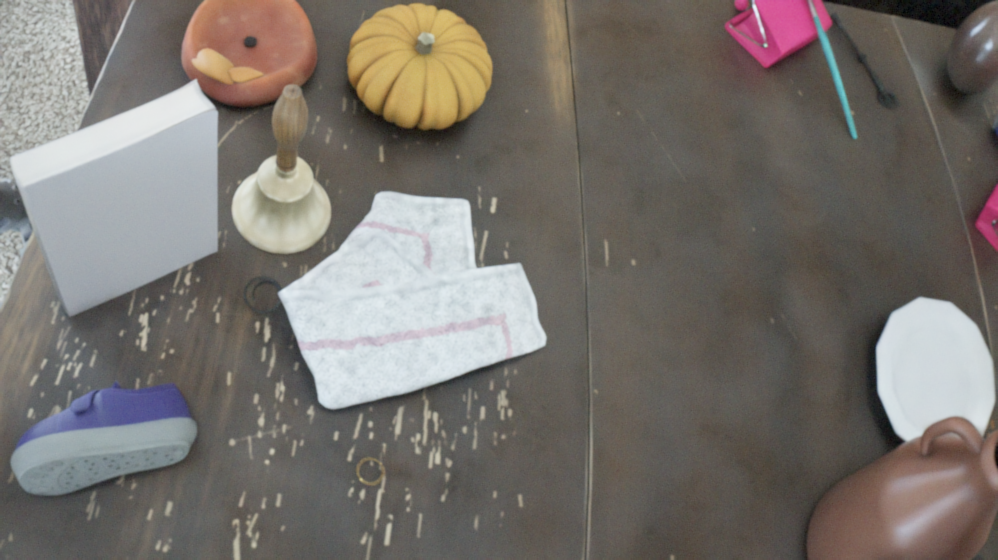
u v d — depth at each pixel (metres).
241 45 0.770
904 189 0.689
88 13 1.090
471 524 0.491
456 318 0.567
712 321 0.599
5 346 0.572
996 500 0.318
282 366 0.573
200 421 0.541
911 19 0.934
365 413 0.549
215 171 0.557
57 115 1.846
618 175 0.705
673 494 0.498
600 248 0.651
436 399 0.557
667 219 0.671
